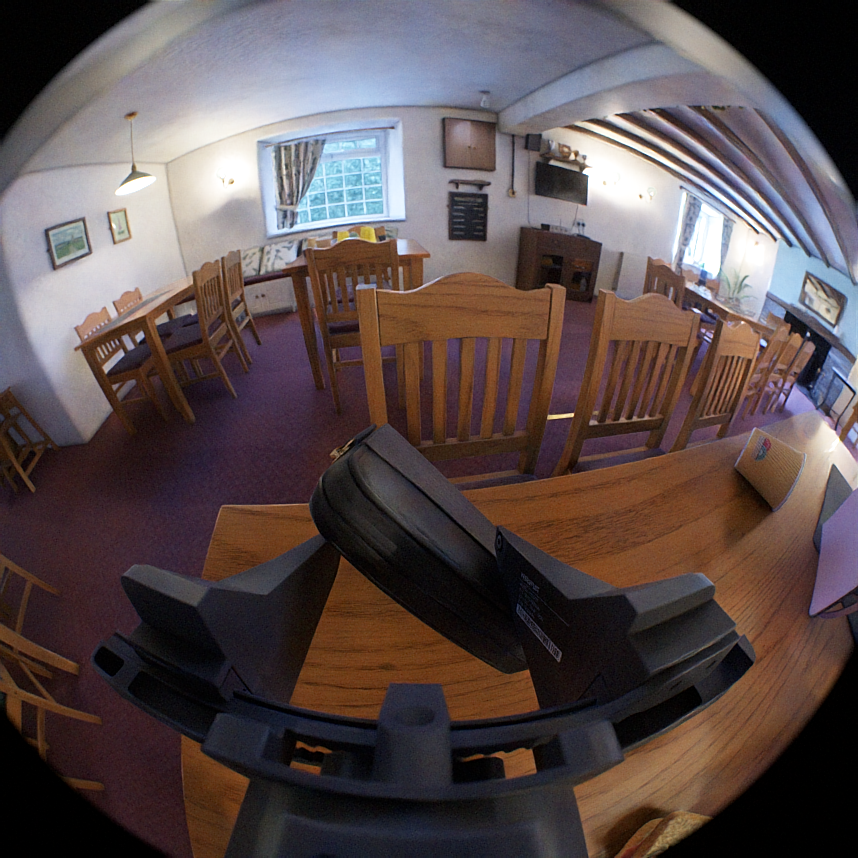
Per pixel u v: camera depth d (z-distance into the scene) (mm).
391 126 2124
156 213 1892
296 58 749
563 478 271
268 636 60
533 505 250
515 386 555
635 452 679
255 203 2373
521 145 2160
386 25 541
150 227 1874
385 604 191
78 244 1027
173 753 307
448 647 165
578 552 210
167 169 1768
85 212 972
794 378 1194
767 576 129
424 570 88
